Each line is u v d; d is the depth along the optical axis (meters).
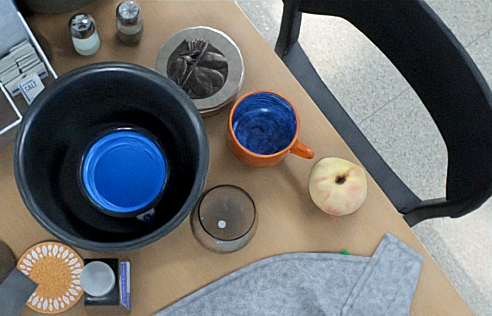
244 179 1.110
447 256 1.866
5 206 1.066
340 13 1.291
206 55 1.094
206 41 1.099
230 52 1.103
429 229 1.878
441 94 1.215
